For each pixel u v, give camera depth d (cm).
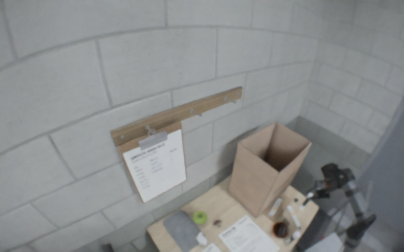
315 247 69.8
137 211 73.7
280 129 95.0
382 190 112.0
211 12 49.1
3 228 30.9
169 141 58.4
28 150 32.6
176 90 56.6
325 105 135.9
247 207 91.5
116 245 76.2
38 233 42.1
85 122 41.5
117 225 69.3
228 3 50.8
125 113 48.7
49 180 39.9
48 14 23.4
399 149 92.2
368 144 109.1
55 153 38.7
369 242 118.7
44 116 33.0
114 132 47.2
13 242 34.6
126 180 60.9
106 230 66.0
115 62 39.6
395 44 65.8
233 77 71.6
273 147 104.0
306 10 84.8
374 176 118.8
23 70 25.1
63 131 38.1
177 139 60.4
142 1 35.3
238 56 67.2
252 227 83.3
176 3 40.9
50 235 46.2
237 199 98.0
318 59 125.3
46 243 45.9
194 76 58.5
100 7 30.1
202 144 80.3
